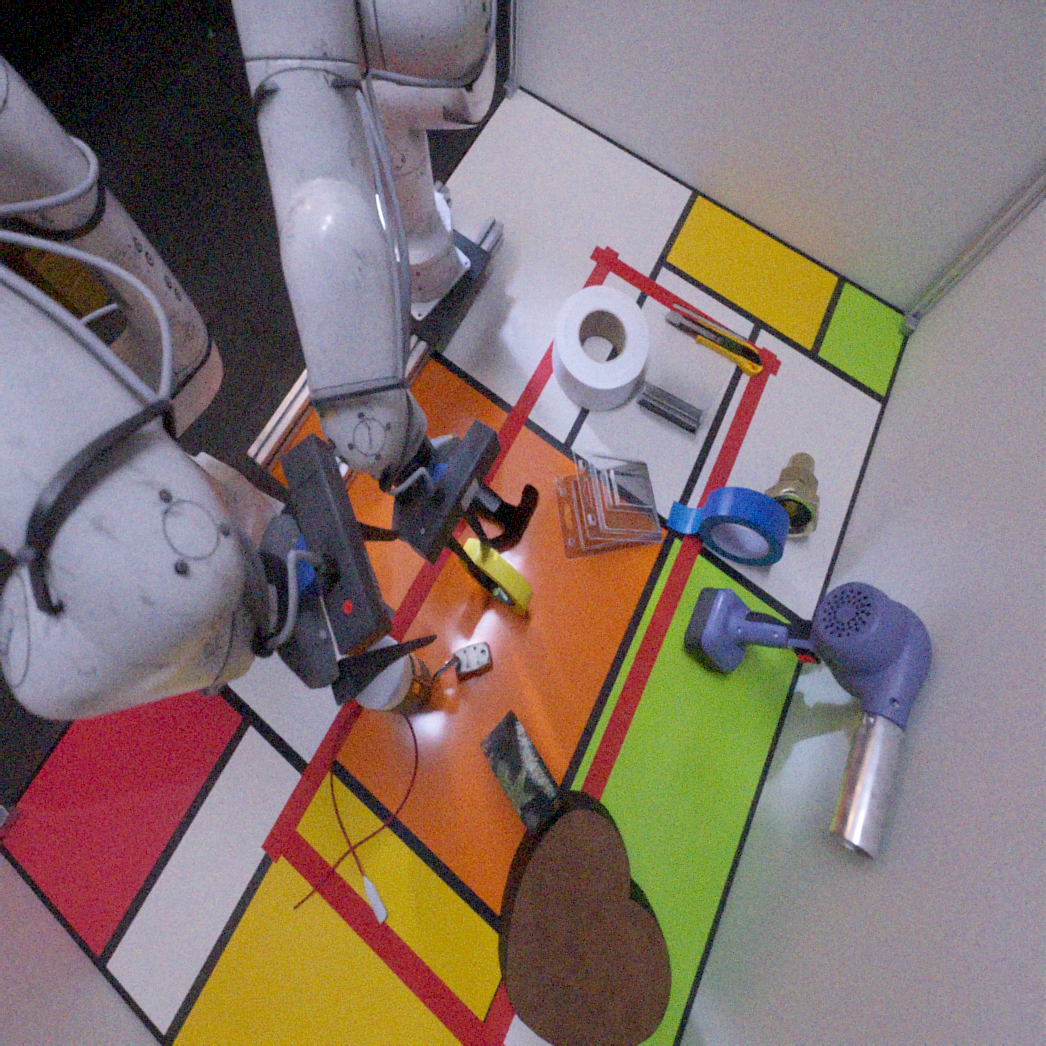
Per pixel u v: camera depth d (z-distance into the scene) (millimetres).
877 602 435
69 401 193
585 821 537
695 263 833
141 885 585
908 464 627
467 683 648
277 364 1714
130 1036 527
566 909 514
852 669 449
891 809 415
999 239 655
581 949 504
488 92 474
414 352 749
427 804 609
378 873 589
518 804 511
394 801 610
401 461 419
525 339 791
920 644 429
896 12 583
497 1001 555
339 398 347
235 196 1916
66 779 615
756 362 769
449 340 790
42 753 1375
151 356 409
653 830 602
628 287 819
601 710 640
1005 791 332
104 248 326
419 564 691
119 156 1969
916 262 748
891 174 693
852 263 804
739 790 615
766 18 658
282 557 340
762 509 595
